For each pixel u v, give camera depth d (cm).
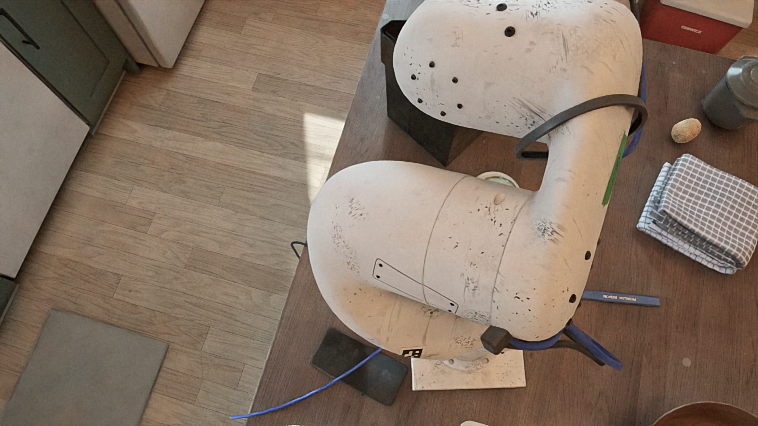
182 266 185.6
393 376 84.0
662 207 86.1
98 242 189.0
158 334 177.6
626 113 27.7
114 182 197.1
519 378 82.9
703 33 198.4
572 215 26.4
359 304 34.9
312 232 33.7
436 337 37.6
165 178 197.4
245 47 217.2
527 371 84.9
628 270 90.3
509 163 97.5
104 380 171.7
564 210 26.3
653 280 89.7
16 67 153.6
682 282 89.5
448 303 30.3
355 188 32.2
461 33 29.2
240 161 199.4
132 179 197.4
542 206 27.3
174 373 173.2
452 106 31.4
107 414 168.1
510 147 98.6
